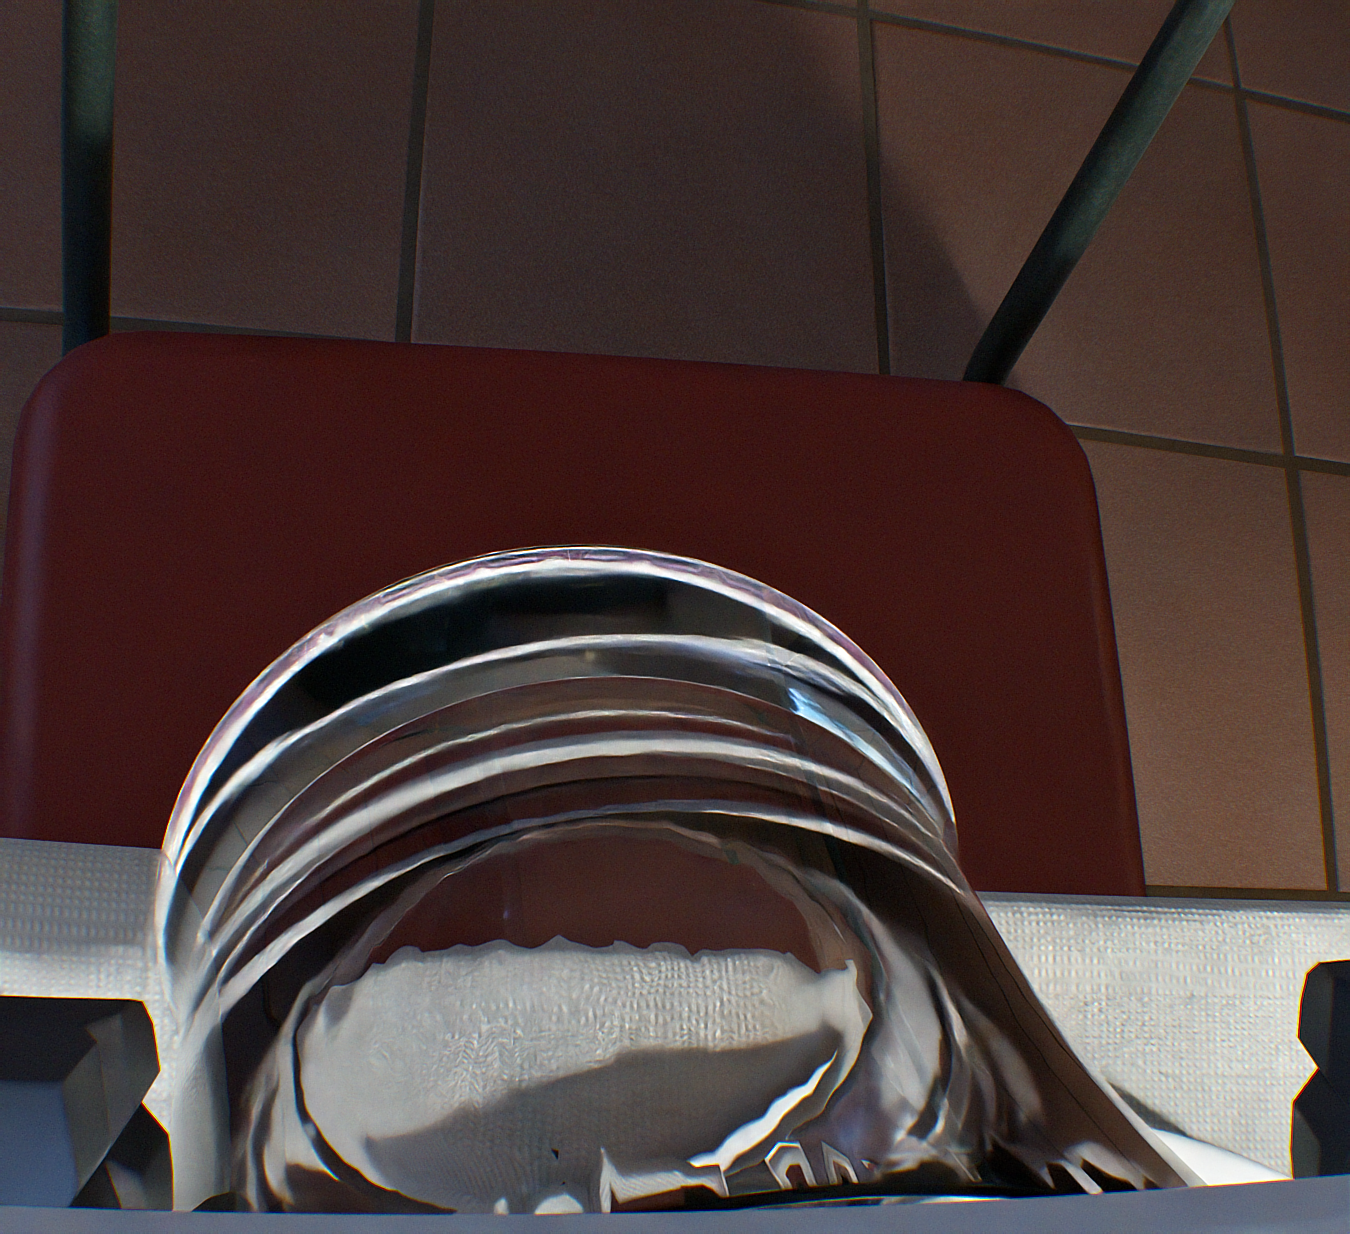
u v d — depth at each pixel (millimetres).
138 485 555
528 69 1172
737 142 1196
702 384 614
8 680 533
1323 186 1324
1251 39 1348
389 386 585
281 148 1112
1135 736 1148
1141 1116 267
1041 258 644
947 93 1251
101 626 540
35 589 540
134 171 1082
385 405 583
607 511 592
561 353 609
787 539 606
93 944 236
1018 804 600
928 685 604
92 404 558
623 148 1172
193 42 1117
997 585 621
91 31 503
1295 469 1241
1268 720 1177
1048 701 614
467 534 578
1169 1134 248
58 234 1059
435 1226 65
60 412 556
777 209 1188
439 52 1159
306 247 1097
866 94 1235
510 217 1137
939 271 1206
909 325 1188
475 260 1122
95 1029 109
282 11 1139
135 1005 114
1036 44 1289
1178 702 1163
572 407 599
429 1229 65
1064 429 650
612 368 609
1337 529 1235
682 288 1153
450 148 1140
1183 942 277
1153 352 1234
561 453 594
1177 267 1261
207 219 1086
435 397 588
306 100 1125
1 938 233
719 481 605
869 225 1204
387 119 1136
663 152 1179
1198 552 1199
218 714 542
